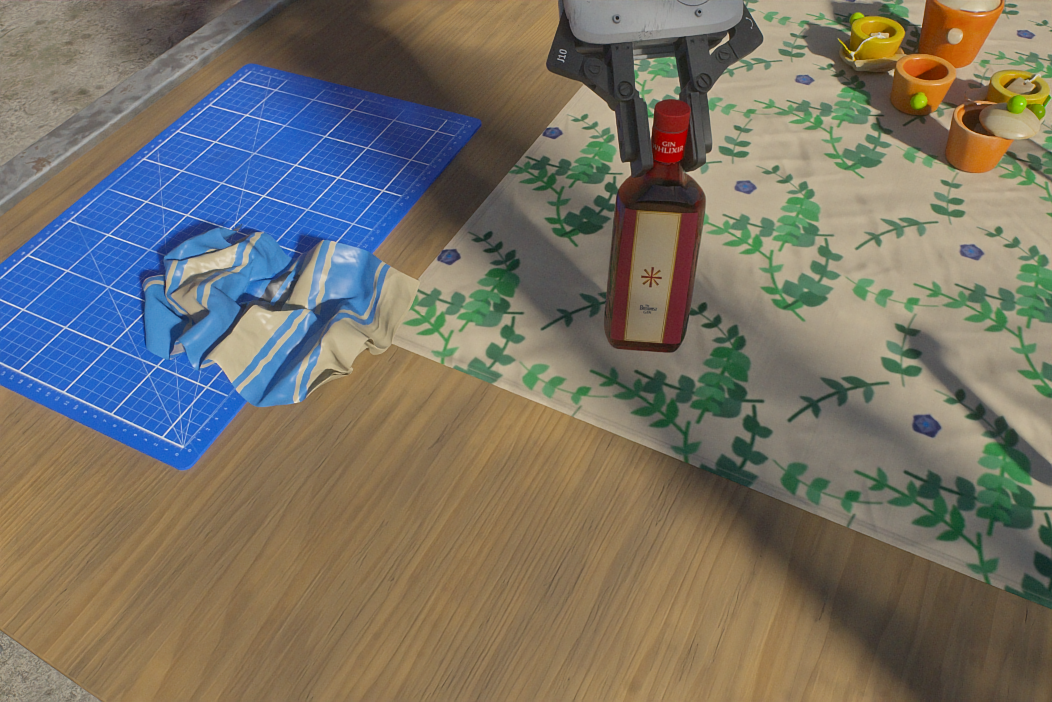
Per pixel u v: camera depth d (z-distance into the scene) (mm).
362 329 623
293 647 485
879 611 484
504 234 710
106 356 636
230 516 543
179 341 587
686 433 570
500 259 690
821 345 616
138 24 2058
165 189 769
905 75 774
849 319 631
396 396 603
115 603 507
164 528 539
